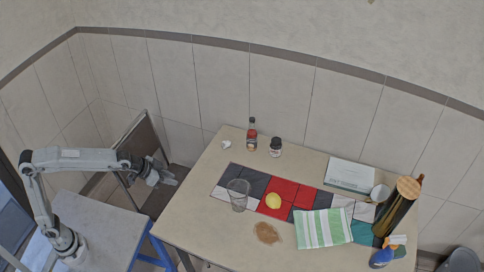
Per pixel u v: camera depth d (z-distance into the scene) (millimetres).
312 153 1437
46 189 1673
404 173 1321
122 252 1098
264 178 1326
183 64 1450
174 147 1963
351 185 1231
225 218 1175
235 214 1189
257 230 1133
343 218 1136
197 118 1676
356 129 1287
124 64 1626
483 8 676
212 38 1280
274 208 1186
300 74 1227
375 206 1195
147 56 1510
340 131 1333
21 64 1259
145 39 1434
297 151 1448
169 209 1201
